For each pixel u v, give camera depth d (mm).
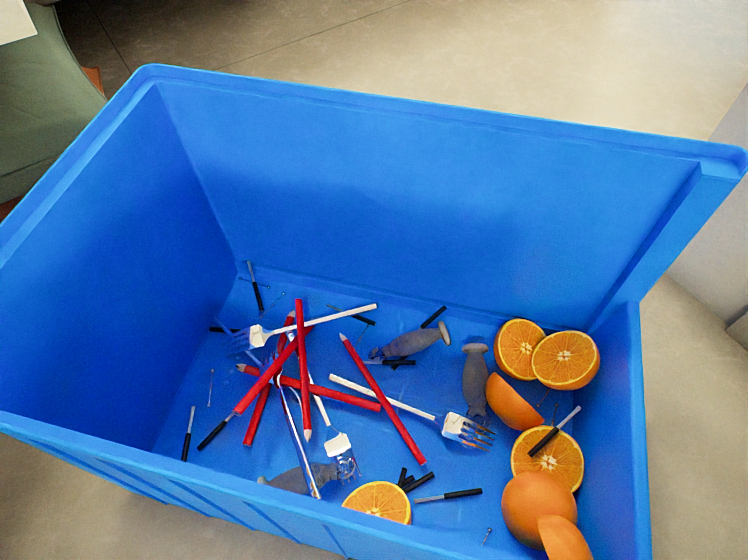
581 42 972
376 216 514
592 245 468
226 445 542
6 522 506
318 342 611
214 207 574
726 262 578
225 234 615
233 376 588
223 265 630
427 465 526
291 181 503
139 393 504
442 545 229
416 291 611
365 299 643
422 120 400
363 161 454
